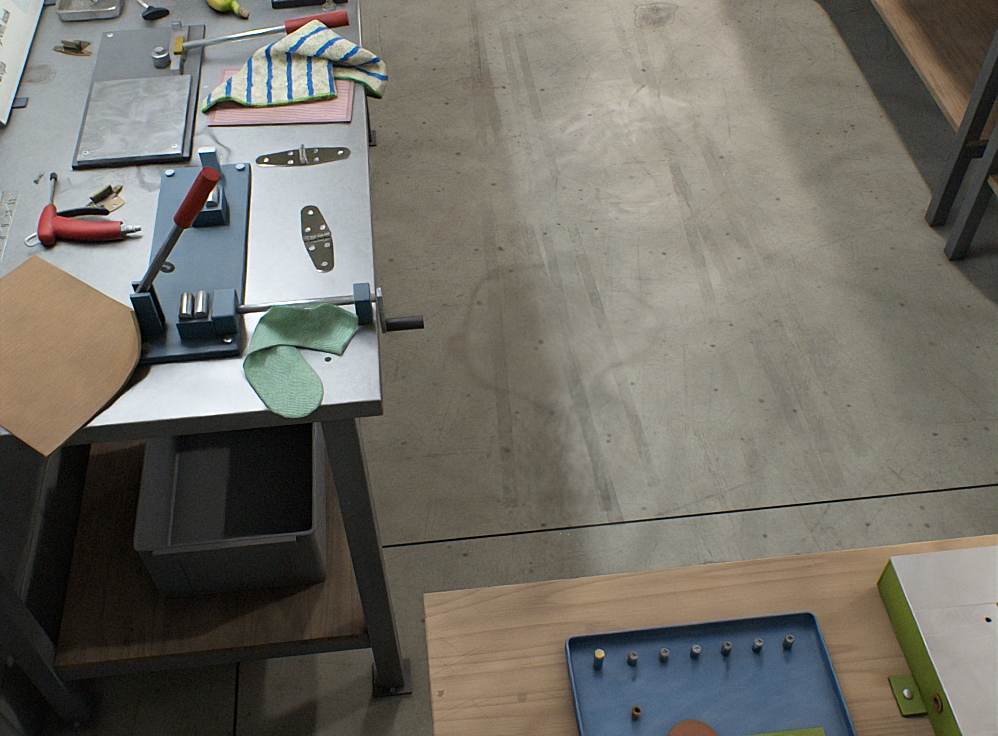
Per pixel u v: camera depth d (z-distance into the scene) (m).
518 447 2.357
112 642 1.831
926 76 2.767
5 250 1.456
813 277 2.687
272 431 2.118
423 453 2.352
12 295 1.393
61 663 1.807
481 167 2.998
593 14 3.506
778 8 3.508
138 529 1.781
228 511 1.997
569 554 2.178
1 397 1.280
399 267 2.740
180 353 1.311
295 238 1.461
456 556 2.180
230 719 1.964
